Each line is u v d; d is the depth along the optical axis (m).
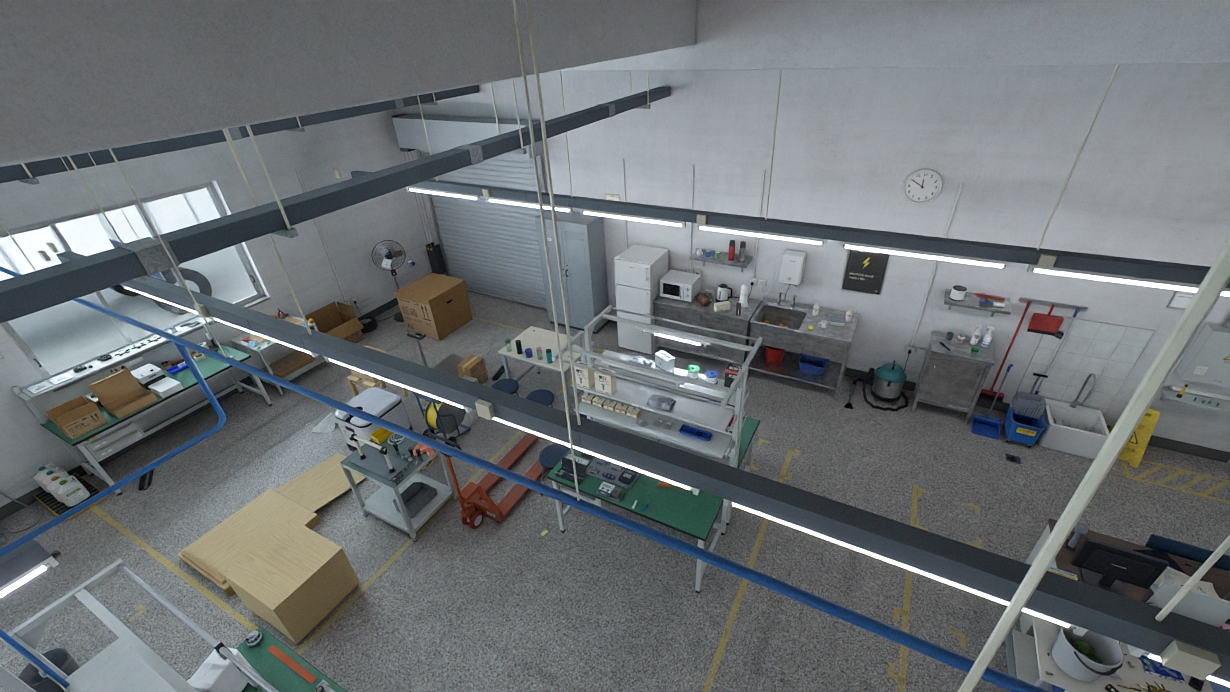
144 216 6.093
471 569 4.753
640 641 4.136
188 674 4.105
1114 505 5.031
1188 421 5.398
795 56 3.489
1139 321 5.173
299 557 4.308
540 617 4.341
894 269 6.007
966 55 3.081
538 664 4.027
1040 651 3.238
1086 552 3.528
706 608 4.339
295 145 7.271
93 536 5.297
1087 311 5.332
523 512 5.274
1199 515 4.900
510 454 5.870
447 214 8.999
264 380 7.238
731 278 7.057
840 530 1.981
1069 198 4.957
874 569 4.569
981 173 5.178
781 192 6.181
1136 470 5.381
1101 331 5.356
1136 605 1.653
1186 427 5.432
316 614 4.291
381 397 6.033
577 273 7.706
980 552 1.829
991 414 6.190
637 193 7.098
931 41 3.124
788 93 5.633
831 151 5.712
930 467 5.533
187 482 5.869
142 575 4.882
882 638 4.075
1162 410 5.456
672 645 4.099
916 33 3.139
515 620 4.329
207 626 4.427
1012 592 1.755
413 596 4.557
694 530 4.069
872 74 5.200
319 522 5.296
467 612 4.409
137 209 6.055
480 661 4.067
